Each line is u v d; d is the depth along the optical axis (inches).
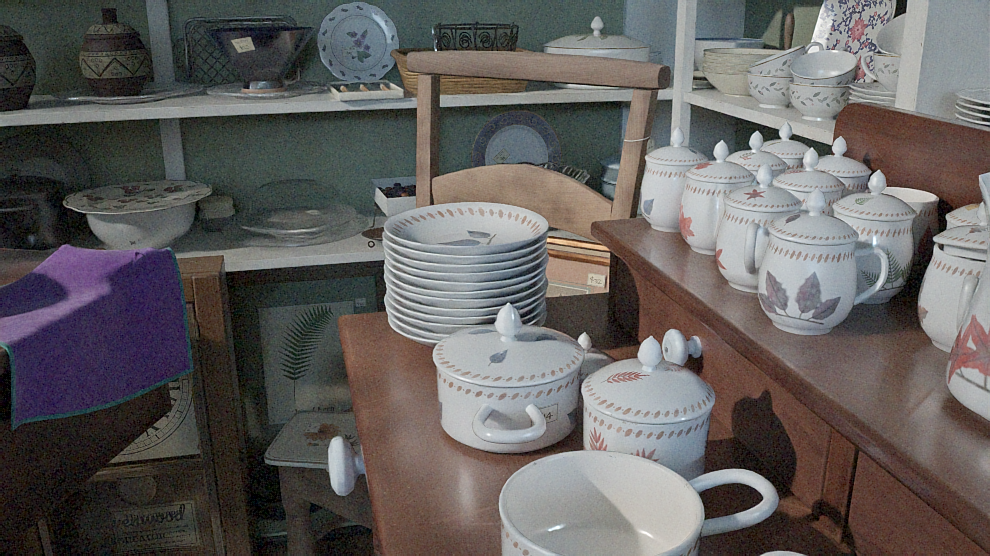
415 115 73.98
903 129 27.38
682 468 20.02
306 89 67.51
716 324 23.10
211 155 70.99
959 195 25.23
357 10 69.88
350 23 70.06
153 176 70.40
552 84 67.71
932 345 21.09
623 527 19.50
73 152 67.37
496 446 23.01
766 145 31.68
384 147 74.20
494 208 31.96
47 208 62.09
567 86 66.62
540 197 51.65
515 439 20.62
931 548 16.34
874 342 21.30
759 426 22.52
